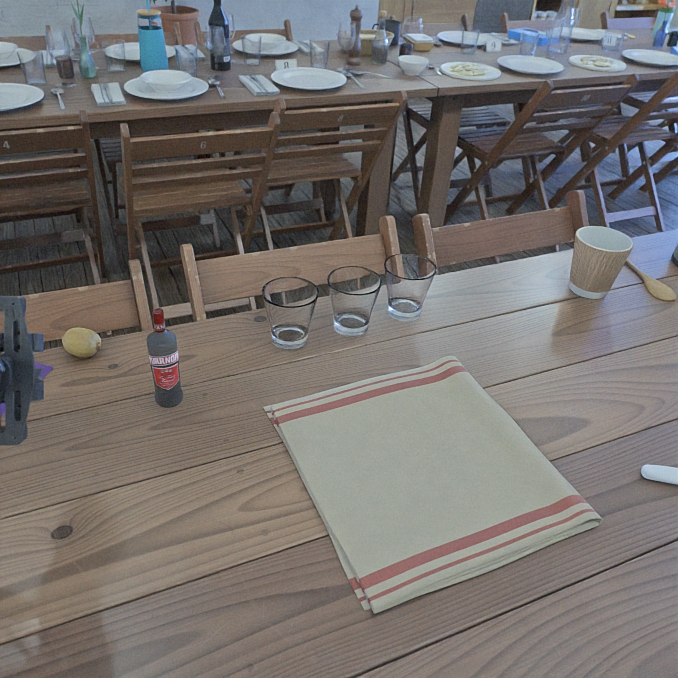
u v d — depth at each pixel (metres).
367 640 0.659
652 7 6.071
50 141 1.799
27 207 2.103
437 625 0.676
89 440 0.862
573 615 0.694
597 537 0.778
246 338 1.064
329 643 0.654
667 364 1.068
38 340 0.682
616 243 1.220
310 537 0.756
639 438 0.921
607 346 1.100
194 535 0.750
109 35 2.711
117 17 3.539
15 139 1.748
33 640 0.641
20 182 1.917
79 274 2.624
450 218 3.096
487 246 1.443
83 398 0.927
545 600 0.706
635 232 3.219
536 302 1.202
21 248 2.587
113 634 0.650
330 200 3.178
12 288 2.515
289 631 0.662
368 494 0.804
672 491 0.843
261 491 0.808
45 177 1.933
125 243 2.853
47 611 0.666
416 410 0.934
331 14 3.997
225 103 2.089
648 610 0.703
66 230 2.921
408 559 0.729
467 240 1.423
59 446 0.850
